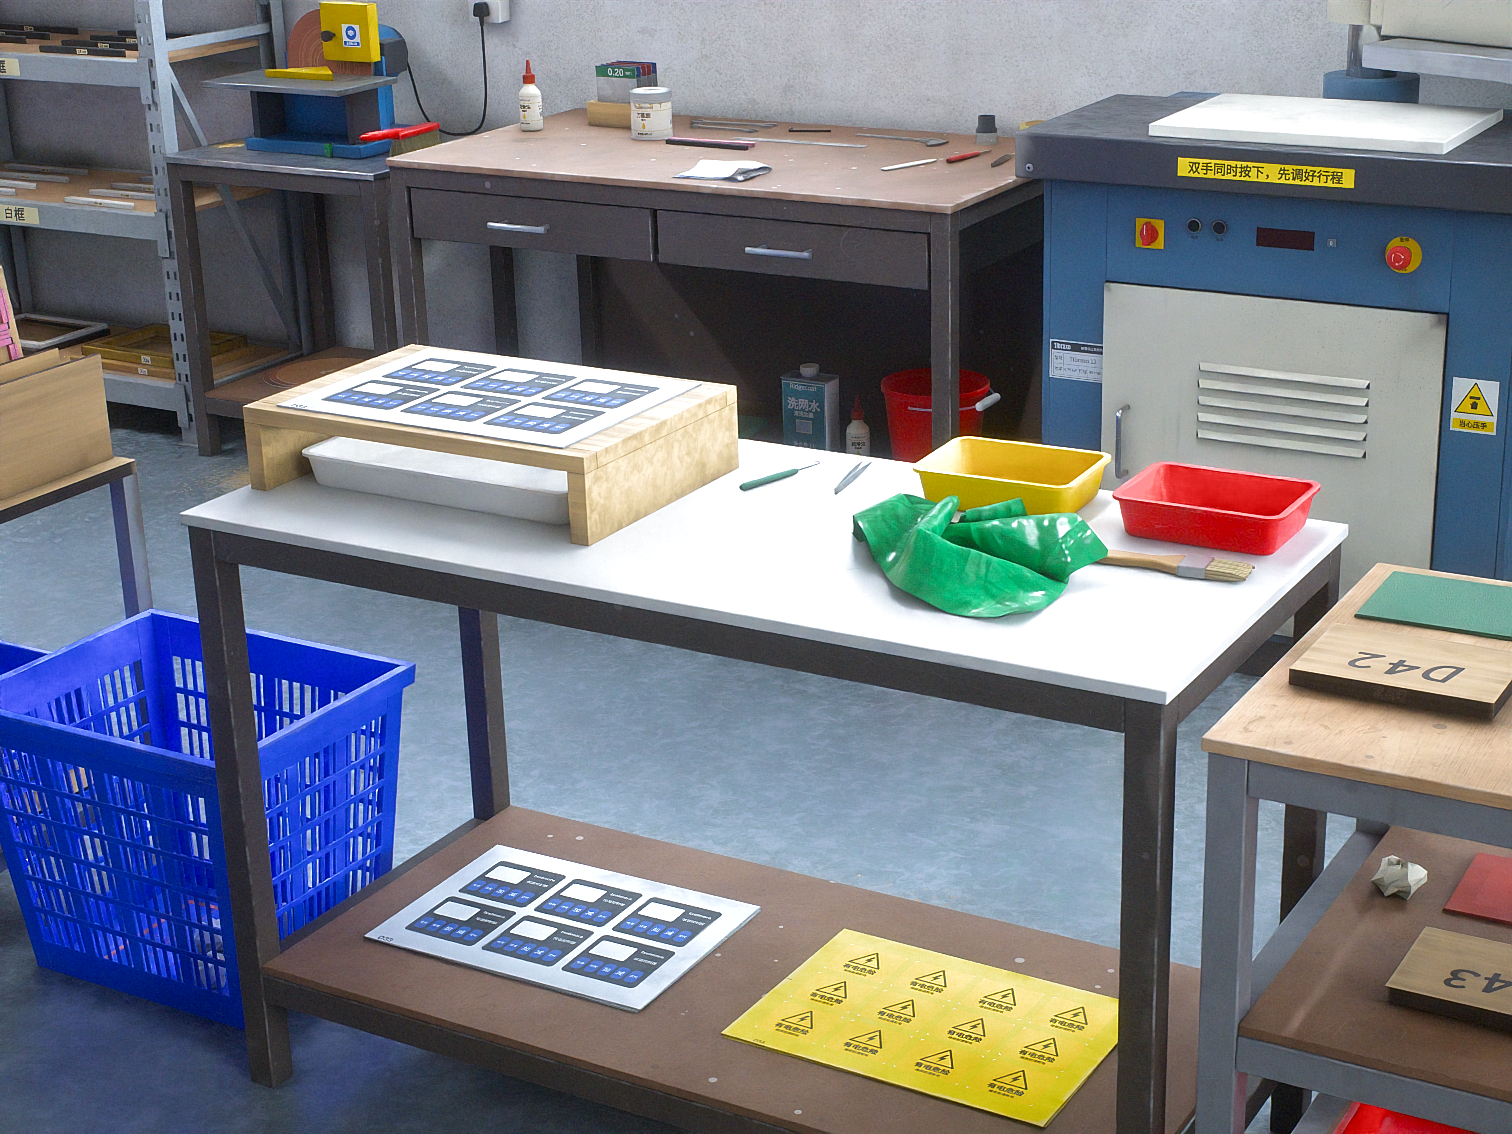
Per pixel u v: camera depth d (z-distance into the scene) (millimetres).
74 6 6337
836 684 4404
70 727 3233
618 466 2785
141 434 6062
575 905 3223
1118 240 4237
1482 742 2280
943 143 5024
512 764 4112
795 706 4314
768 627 2527
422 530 2828
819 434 5161
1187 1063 2821
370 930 3184
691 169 4809
